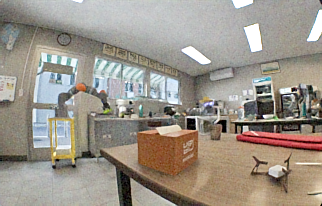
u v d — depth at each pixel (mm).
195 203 151
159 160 278
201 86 5376
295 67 2630
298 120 1053
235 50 3099
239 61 3794
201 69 4827
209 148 449
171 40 2867
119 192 414
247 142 469
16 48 1387
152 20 2146
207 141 575
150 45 3102
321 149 176
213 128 595
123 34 2559
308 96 971
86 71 2457
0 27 1047
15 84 1419
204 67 4598
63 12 1573
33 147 1597
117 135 2344
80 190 1095
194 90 5614
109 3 1623
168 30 2470
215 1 1560
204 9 1781
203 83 5308
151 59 3858
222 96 4654
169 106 3628
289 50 2443
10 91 1349
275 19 1564
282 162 212
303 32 1543
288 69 2823
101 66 2720
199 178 226
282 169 139
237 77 4220
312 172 120
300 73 2511
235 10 1666
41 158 1670
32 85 1674
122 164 314
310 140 225
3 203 420
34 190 825
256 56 3252
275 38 2141
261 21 1754
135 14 1957
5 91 1276
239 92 4156
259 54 3091
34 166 1351
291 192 105
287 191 108
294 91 2371
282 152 271
